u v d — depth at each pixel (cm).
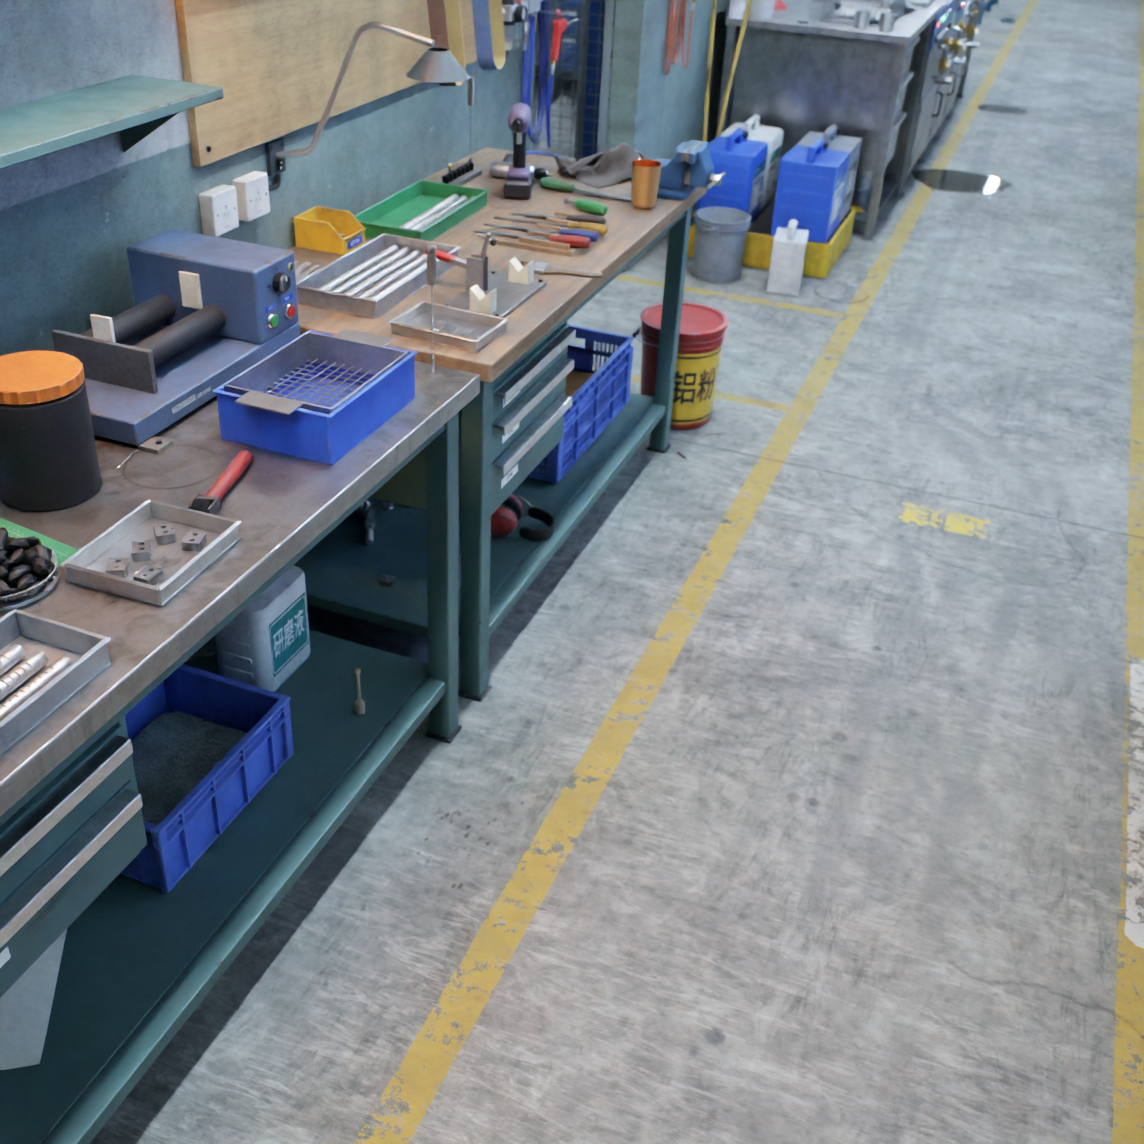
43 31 210.2
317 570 302.9
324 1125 197.0
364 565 305.7
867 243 592.0
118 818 163.3
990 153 750.9
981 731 286.6
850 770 273.4
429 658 266.4
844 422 423.5
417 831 252.4
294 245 296.3
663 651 307.9
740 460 396.6
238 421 206.3
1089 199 673.1
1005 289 544.6
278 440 205.1
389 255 288.4
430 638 263.5
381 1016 214.6
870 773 272.8
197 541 178.7
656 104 529.5
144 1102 199.1
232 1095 200.8
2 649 157.9
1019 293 540.9
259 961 223.4
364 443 210.7
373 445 210.2
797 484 384.5
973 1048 214.0
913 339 490.4
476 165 362.4
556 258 295.5
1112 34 1154.6
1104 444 417.2
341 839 249.6
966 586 338.9
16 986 197.4
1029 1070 210.7
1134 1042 216.3
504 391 257.5
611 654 306.0
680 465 392.1
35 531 182.7
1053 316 518.5
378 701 261.4
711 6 571.7
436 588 256.2
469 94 341.4
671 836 254.1
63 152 220.7
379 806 258.0
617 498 372.5
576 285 280.3
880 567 345.4
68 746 147.3
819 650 311.0
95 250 234.0
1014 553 354.7
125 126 204.9
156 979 199.7
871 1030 216.3
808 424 421.1
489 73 372.8
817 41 567.0
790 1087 206.1
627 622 317.9
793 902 240.4
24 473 183.8
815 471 392.3
